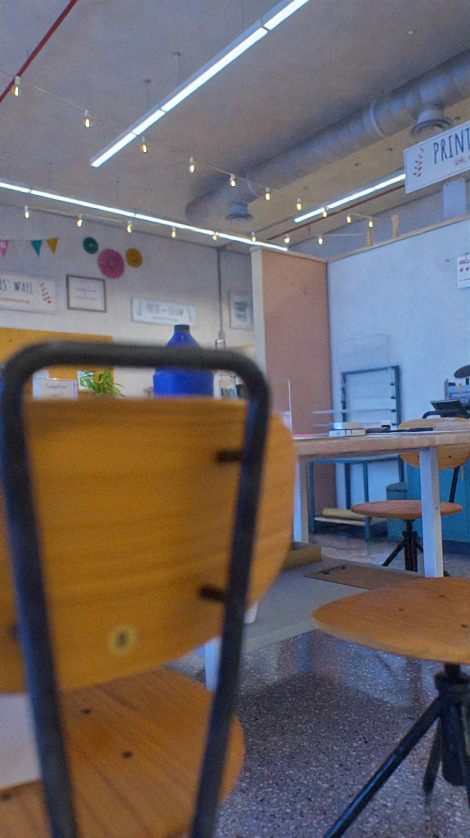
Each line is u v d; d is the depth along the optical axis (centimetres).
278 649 216.2
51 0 400.5
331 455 174.2
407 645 85.9
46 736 38.7
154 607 48.5
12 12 410.4
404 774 135.6
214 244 930.1
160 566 48.5
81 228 800.6
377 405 466.5
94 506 45.0
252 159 645.0
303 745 149.7
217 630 52.6
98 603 45.8
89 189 707.1
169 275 886.8
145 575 47.8
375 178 706.0
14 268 741.3
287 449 56.9
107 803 53.5
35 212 761.3
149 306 860.2
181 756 60.7
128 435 46.0
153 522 47.9
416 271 438.3
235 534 46.8
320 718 163.4
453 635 89.2
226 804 127.1
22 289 744.5
